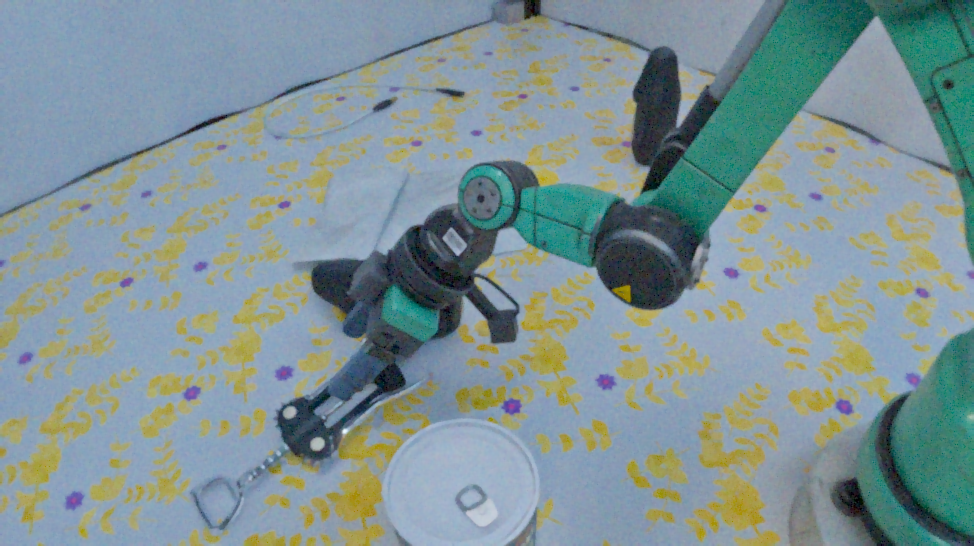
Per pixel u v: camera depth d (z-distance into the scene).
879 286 0.550
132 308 0.560
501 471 0.307
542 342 0.516
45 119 0.685
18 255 0.629
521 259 0.595
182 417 0.466
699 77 0.894
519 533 0.279
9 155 0.670
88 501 0.409
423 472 0.308
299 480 0.424
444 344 0.517
